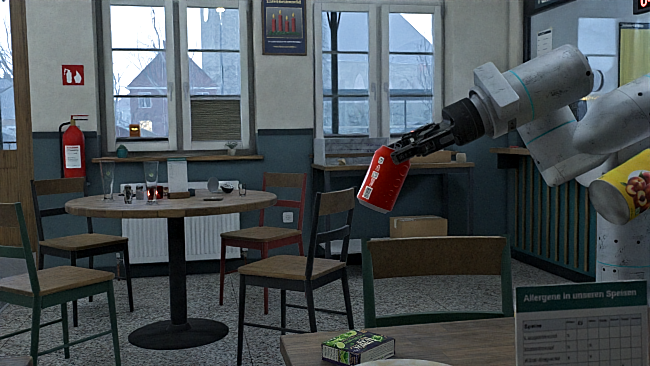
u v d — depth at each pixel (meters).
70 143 4.544
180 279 3.416
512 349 0.963
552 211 4.736
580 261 4.410
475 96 1.092
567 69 1.058
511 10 5.303
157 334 3.383
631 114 1.112
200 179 4.916
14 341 3.384
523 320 0.463
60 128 4.586
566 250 4.543
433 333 1.044
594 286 0.472
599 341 0.473
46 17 4.608
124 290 4.467
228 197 3.394
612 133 1.119
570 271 4.558
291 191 5.071
